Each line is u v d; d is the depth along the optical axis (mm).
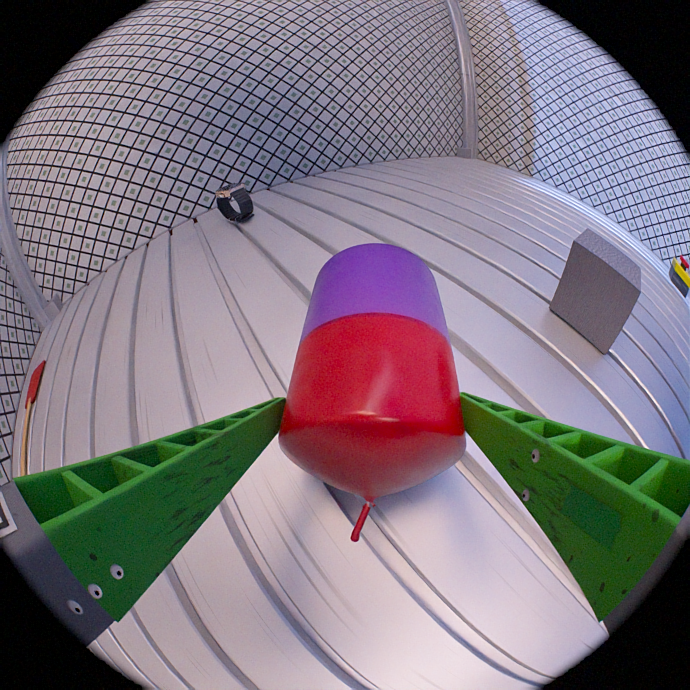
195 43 170
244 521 109
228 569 90
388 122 522
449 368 90
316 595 82
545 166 498
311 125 449
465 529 95
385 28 286
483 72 409
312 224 321
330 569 91
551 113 345
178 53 171
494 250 247
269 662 50
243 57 257
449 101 533
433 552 91
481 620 58
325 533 103
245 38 216
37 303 265
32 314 262
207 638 58
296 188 466
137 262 357
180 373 179
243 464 62
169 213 416
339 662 57
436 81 465
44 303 294
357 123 492
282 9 171
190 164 377
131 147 275
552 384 137
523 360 153
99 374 187
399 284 105
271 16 183
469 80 455
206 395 162
